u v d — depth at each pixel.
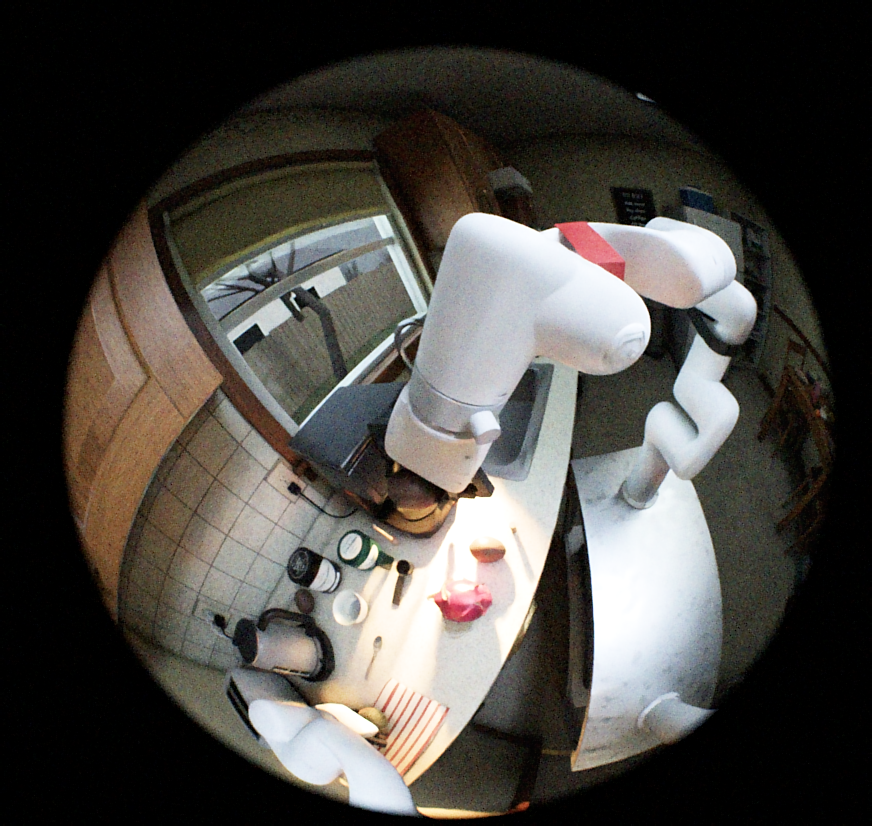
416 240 0.843
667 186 0.627
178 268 0.206
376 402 0.411
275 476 0.518
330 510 0.658
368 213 0.633
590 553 0.495
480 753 0.291
